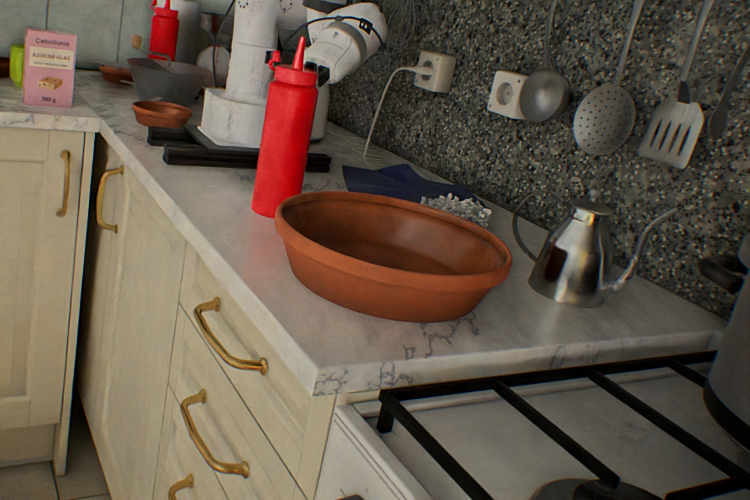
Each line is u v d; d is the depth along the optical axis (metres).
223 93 1.294
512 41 1.286
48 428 1.769
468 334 0.761
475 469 0.612
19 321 1.580
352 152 1.545
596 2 1.124
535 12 1.238
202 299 1.039
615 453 0.671
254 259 0.865
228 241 0.909
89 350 1.719
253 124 1.256
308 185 1.229
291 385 0.781
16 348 1.598
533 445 0.661
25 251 1.534
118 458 1.469
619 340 0.815
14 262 1.529
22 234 1.518
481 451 0.639
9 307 1.558
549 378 0.714
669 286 1.006
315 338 0.696
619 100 1.048
